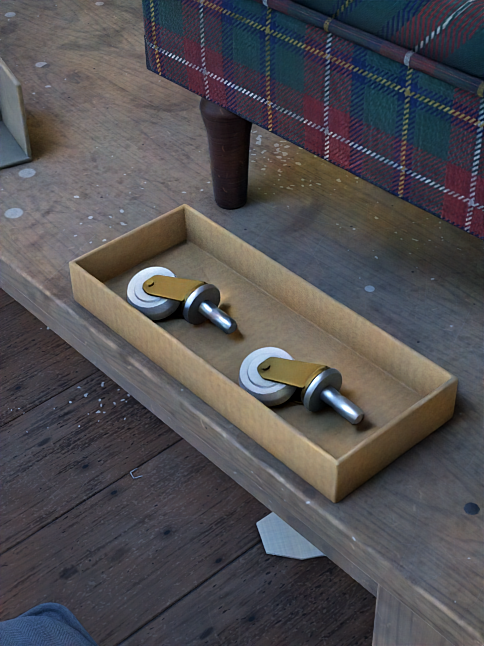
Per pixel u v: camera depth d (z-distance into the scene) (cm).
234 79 78.9
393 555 66.4
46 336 146.6
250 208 93.6
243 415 73.0
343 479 68.5
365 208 93.3
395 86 68.1
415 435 72.3
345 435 73.2
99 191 95.9
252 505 124.4
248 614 113.7
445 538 67.2
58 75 111.5
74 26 119.7
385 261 87.8
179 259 87.8
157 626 112.8
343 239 90.1
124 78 110.9
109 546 120.5
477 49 63.0
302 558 118.5
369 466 70.0
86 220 92.7
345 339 79.6
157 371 78.7
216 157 90.3
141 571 117.9
